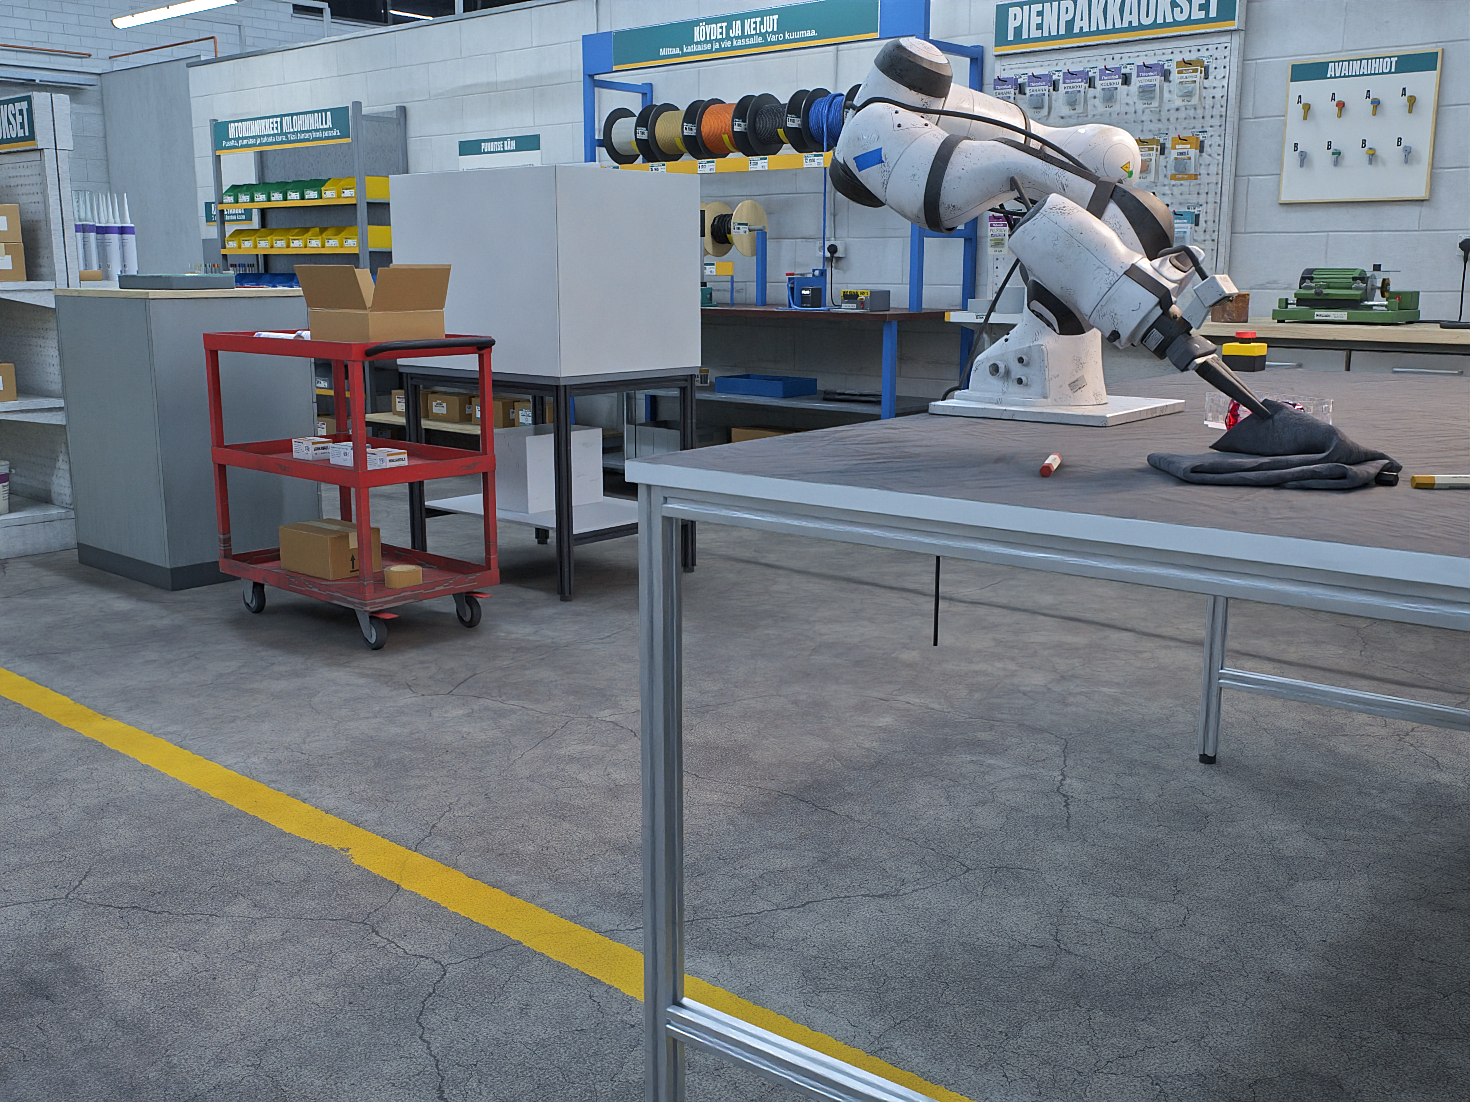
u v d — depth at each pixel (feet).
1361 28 15.859
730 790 9.917
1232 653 13.403
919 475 4.886
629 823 9.333
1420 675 12.695
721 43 20.098
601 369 15.271
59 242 17.573
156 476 15.696
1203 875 8.550
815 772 10.268
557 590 15.457
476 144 26.051
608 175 14.980
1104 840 9.066
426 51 26.624
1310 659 13.203
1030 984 7.258
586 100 22.054
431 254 15.935
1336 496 4.457
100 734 11.077
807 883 8.435
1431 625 3.649
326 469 13.199
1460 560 3.553
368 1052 6.628
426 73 26.719
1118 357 18.185
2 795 9.811
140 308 15.372
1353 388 8.274
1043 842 9.034
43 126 17.253
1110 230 4.993
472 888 8.363
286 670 12.815
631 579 16.498
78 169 42.256
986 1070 6.486
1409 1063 6.546
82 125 42.174
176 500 15.756
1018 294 18.119
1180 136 17.230
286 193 28.630
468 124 26.139
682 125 21.033
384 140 27.784
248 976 7.331
